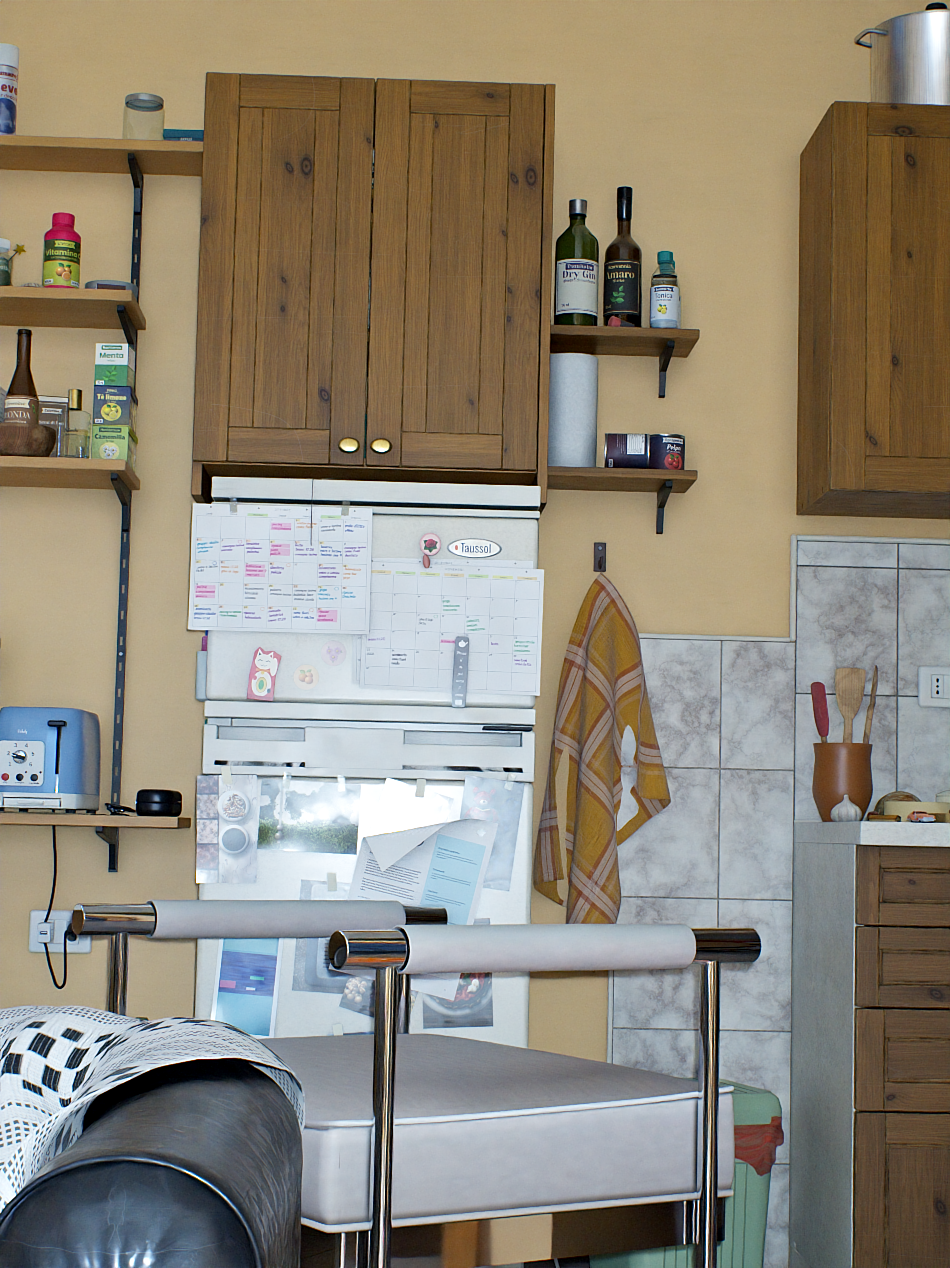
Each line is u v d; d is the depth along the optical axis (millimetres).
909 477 3951
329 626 3591
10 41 4293
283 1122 1868
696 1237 2804
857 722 4231
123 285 4033
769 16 4359
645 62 4340
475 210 3934
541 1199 2692
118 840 4159
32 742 3886
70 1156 1452
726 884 4193
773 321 4304
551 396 4152
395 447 3888
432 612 3606
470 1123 2642
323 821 3569
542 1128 2697
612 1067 2941
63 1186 1385
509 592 3614
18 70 4201
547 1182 2696
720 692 4227
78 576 4205
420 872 3563
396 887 3560
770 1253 4135
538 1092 2741
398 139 3938
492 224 3933
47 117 4282
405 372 3903
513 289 3922
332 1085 2701
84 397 4236
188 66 4302
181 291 4262
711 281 4306
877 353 3971
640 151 4324
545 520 4251
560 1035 4164
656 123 4330
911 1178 3598
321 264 3914
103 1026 2114
